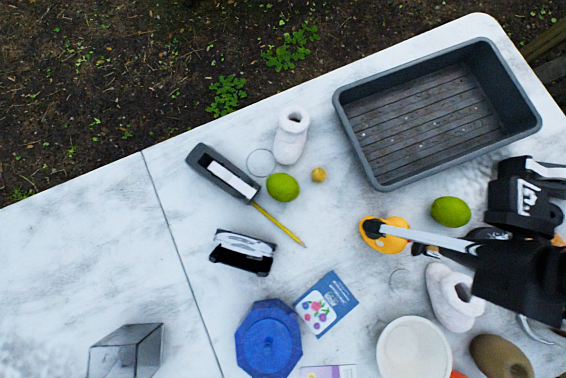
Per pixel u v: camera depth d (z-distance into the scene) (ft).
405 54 1.714
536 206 0.736
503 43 1.728
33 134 4.194
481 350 1.259
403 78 1.608
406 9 4.629
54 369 1.356
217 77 4.380
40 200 1.532
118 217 1.510
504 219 0.712
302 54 4.425
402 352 1.346
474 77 1.673
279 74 4.383
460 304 1.183
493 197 0.772
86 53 4.479
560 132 1.603
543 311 0.602
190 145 1.595
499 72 1.530
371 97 1.649
